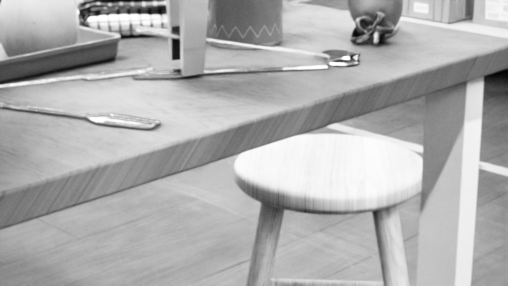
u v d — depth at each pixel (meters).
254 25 0.997
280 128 0.803
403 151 1.622
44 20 0.928
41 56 0.906
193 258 2.332
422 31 1.080
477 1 3.618
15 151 0.712
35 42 0.932
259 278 1.523
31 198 0.652
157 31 0.893
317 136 1.700
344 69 0.925
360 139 1.683
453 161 1.054
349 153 1.623
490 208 2.600
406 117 3.373
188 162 0.742
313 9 1.203
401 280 1.505
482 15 3.616
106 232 2.480
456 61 0.956
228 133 0.764
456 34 1.064
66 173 0.669
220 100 0.831
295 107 0.812
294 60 0.960
